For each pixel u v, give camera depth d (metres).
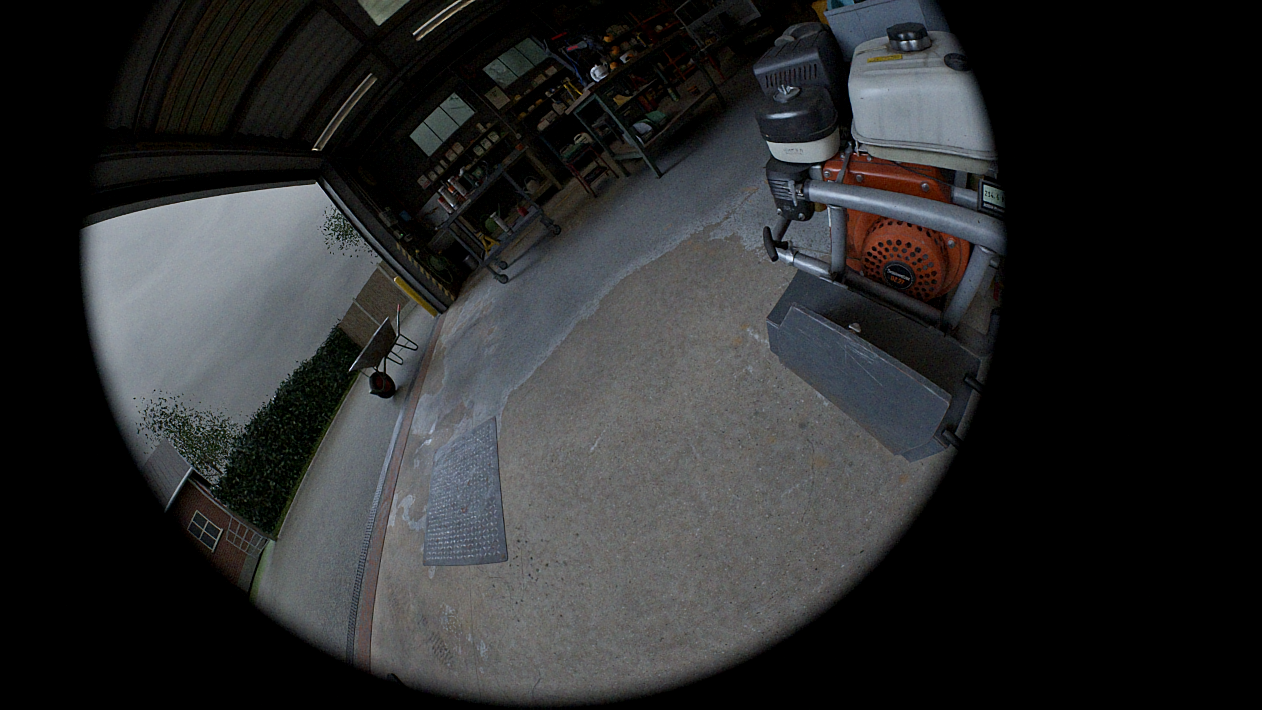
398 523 0.596
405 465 1.024
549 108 3.966
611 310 1.048
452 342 2.194
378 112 3.453
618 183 2.177
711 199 1.034
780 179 0.320
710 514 0.225
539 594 0.198
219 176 0.886
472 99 3.719
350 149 3.496
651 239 1.208
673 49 3.889
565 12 3.208
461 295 3.383
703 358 0.567
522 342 1.363
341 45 1.572
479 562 0.336
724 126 1.395
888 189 0.113
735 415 0.374
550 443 0.687
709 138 1.458
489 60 3.625
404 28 2.171
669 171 1.590
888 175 0.106
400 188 3.902
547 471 0.589
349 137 3.059
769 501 0.162
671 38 1.325
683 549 0.187
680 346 0.661
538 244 2.543
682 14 3.629
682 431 0.446
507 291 2.171
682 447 0.409
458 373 1.602
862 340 0.086
